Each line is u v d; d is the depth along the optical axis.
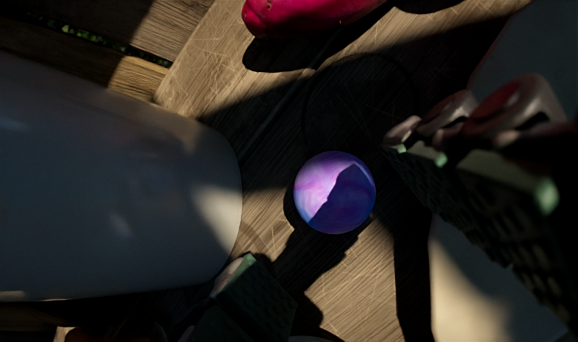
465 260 0.102
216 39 0.254
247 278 0.086
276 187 0.194
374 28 0.165
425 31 0.146
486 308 0.094
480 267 0.098
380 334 0.141
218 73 0.244
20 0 0.192
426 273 0.133
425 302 0.131
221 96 0.237
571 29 0.079
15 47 0.218
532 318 0.082
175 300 0.243
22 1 0.194
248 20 0.170
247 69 0.224
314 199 0.132
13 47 0.217
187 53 0.279
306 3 0.138
